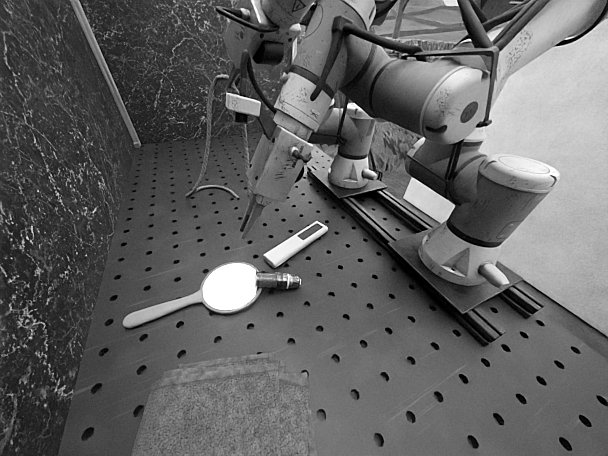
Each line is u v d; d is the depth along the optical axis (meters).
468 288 0.397
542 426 0.283
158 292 0.406
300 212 0.615
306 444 0.249
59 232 0.344
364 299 0.413
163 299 0.396
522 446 0.267
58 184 0.372
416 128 0.227
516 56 0.203
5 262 0.247
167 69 0.835
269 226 0.563
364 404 0.292
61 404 0.268
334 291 0.424
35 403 0.238
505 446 0.267
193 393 0.270
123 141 0.783
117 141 0.721
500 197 0.313
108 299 0.392
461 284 0.402
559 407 0.299
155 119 0.913
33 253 0.286
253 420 0.254
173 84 0.869
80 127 0.501
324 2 0.226
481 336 0.356
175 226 0.549
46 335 0.273
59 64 0.485
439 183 0.395
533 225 1.304
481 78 0.187
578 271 1.184
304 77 0.245
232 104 0.242
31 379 0.240
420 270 0.425
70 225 0.374
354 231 0.562
